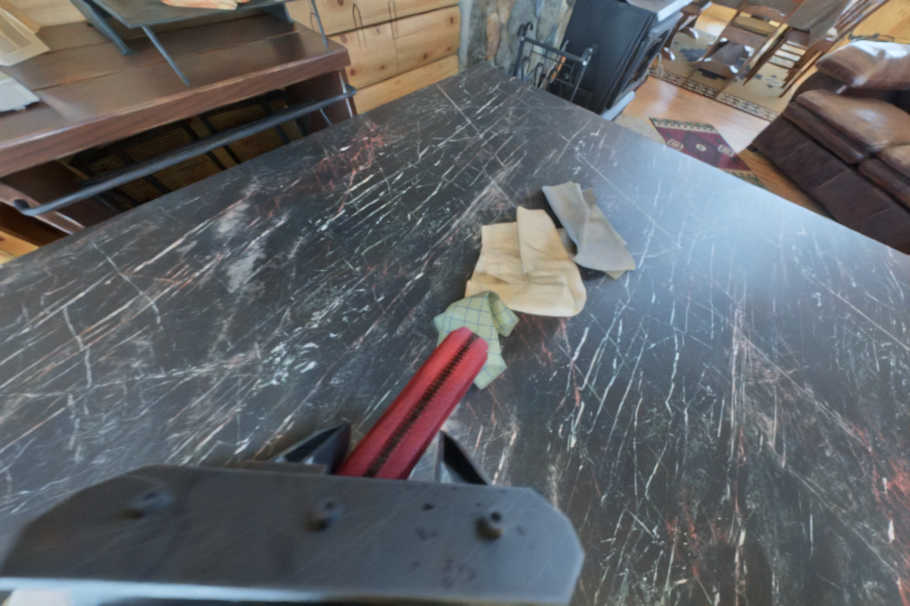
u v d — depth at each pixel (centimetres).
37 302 29.3
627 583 21.9
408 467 10.7
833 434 29.6
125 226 35.4
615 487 25.2
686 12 276.7
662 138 204.6
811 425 29.9
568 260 36.3
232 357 28.2
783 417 30.1
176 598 5.2
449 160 49.2
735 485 26.2
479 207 43.4
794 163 187.3
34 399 24.7
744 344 34.6
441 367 12.4
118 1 38.0
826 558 23.9
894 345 36.6
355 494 5.5
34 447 23.0
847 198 164.6
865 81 160.0
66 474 22.3
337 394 27.2
